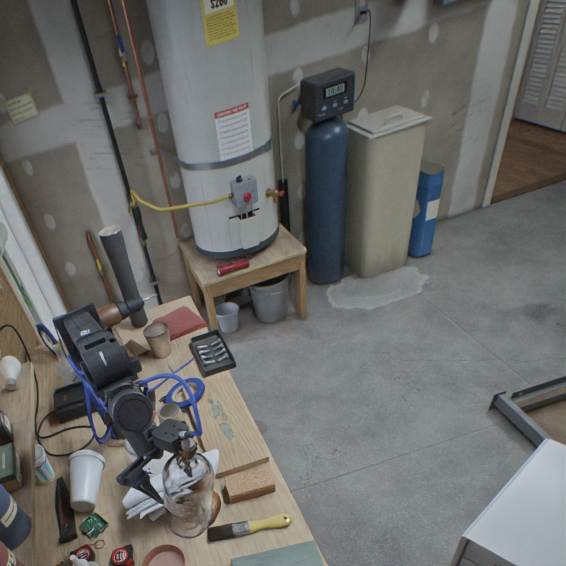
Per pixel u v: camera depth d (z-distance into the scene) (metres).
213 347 1.507
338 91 2.458
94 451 1.203
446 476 2.079
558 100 3.918
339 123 2.598
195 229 2.756
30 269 2.721
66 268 3.113
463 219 3.424
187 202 2.706
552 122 4.025
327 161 2.688
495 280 2.889
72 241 3.004
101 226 2.980
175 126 2.368
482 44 2.750
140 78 2.239
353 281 3.214
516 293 2.769
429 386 2.443
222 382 1.362
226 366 1.409
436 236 3.355
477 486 2.015
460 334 2.646
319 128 2.610
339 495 2.135
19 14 2.233
